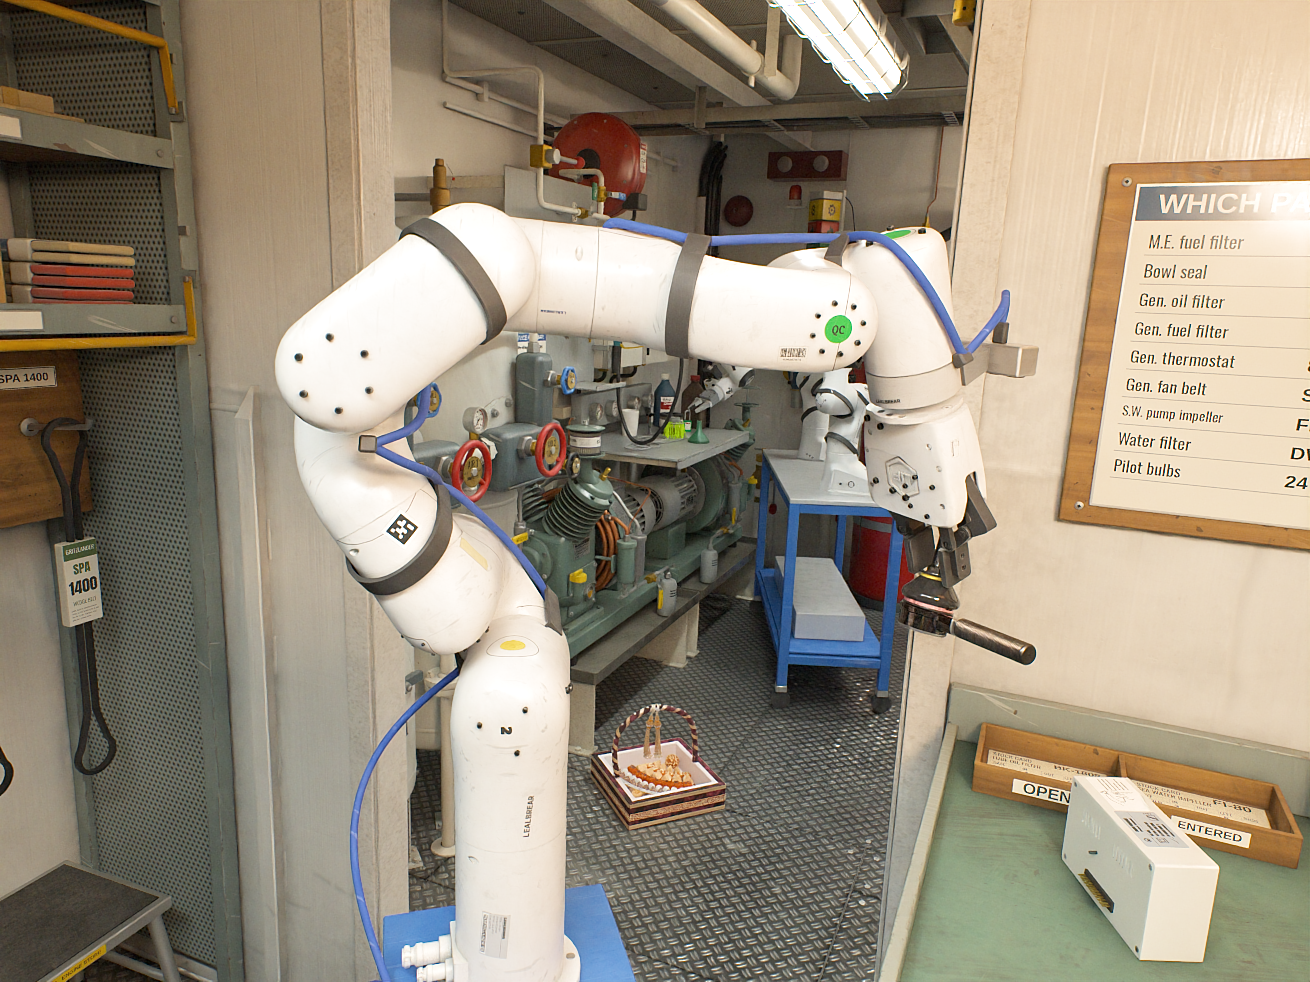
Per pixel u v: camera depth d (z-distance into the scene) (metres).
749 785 2.797
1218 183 0.961
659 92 3.793
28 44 1.596
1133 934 0.800
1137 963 0.787
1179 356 1.002
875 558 4.371
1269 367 0.972
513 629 0.792
